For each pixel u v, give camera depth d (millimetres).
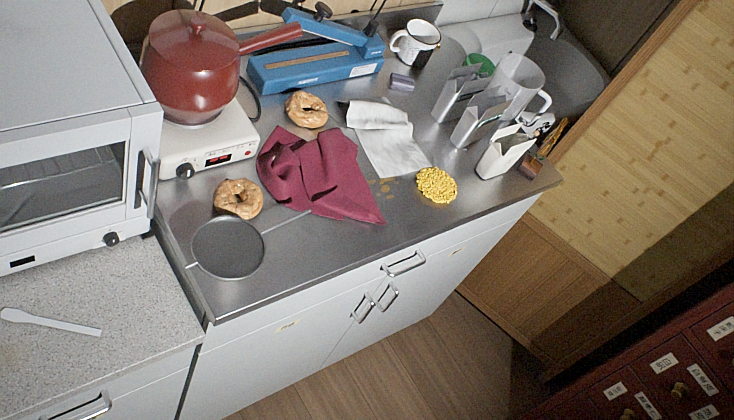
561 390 1951
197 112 1088
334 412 1885
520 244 1908
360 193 1265
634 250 1691
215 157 1152
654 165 1529
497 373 2150
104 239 1039
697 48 1333
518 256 1939
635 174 1571
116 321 1013
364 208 1233
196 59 1029
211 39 1057
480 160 1390
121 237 1073
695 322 1422
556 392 2089
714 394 1432
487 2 1789
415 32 1571
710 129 1407
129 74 893
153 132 898
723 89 1347
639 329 2099
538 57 1966
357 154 1327
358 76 1470
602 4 1879
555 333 2026
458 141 1423
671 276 1668
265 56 1343
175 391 1260
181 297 1072
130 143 891
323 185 1242
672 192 1540
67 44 885
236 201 1160
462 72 1406
